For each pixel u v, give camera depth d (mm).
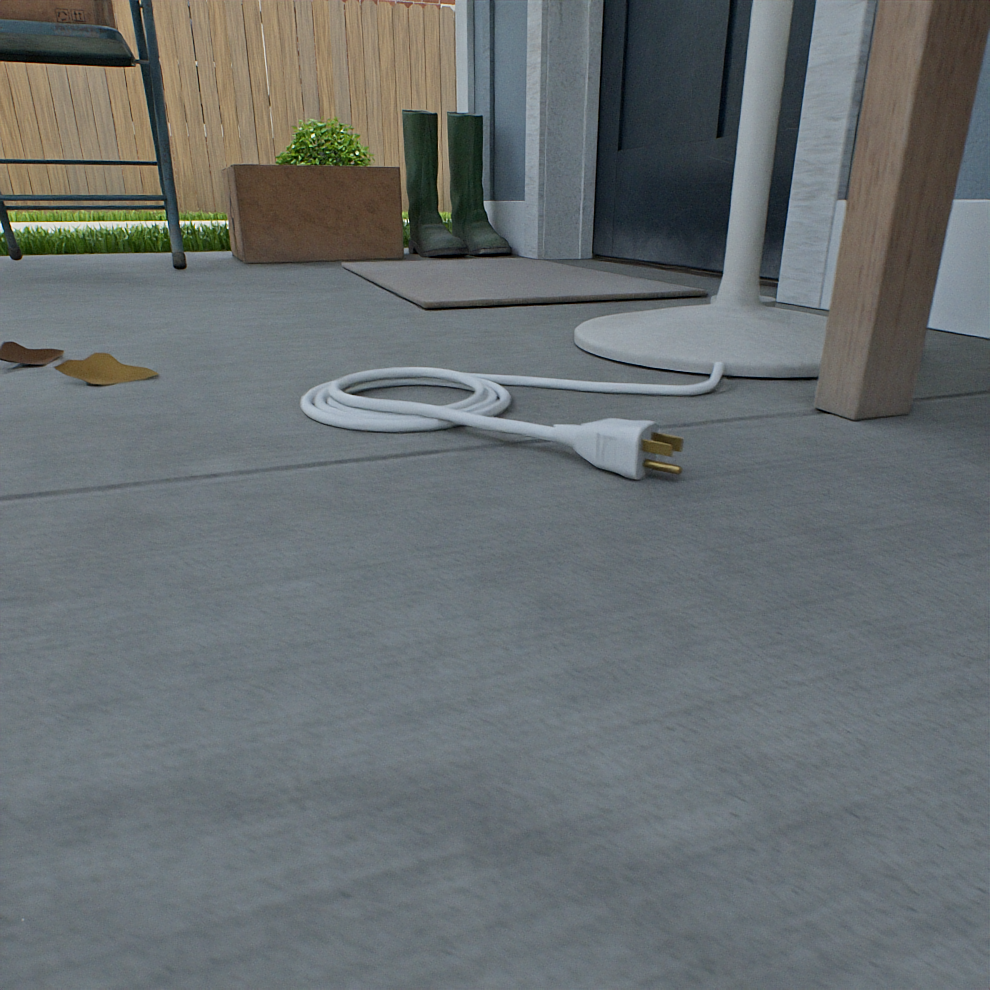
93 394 575
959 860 168
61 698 223
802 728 210
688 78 1481
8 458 432
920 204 457
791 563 306
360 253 1880
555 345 769
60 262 1830
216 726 211
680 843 172
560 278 1333
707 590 284
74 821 179
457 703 221
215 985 141
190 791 188
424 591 284
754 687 228
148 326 889
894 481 395
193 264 1768
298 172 1762
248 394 575
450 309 1026
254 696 224
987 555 312
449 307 1046
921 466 417
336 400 516
